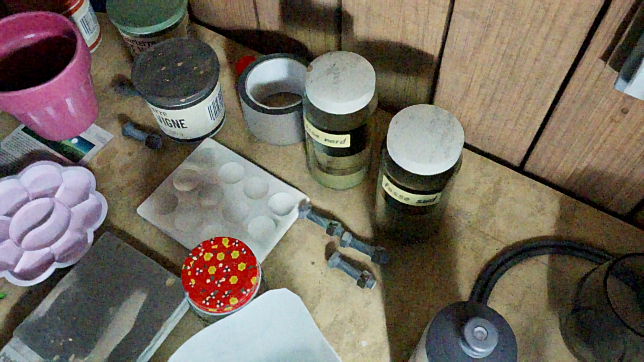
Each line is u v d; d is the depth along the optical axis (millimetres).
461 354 399
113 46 838
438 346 405
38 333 580
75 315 589
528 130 665
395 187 555
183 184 699
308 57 799
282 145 734
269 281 632
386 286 626
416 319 606
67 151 735
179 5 736
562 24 533
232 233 656
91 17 804
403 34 660
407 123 535
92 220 676
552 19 535
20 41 717
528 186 692
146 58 688
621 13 492
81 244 659
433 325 415
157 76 671
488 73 632
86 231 667
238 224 662
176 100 649
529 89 616
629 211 676
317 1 699
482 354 391
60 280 639
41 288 634
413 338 595
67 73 645
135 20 725
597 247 646
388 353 587
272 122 691
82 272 615
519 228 662
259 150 730
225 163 709
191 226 666
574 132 627
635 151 599
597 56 538
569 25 529
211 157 720
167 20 721
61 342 574
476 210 676
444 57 651
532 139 676
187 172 706
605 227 660
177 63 682
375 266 640
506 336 407
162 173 714
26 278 637
